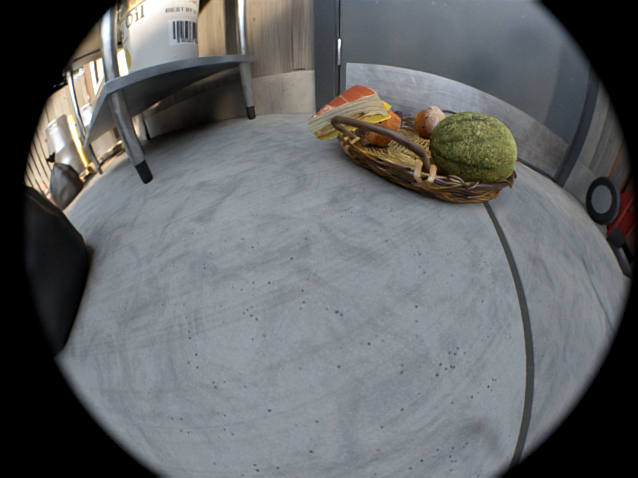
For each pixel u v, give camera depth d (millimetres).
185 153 405
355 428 63
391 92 499
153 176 318
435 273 147
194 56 299
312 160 304
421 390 78
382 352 103
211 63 318
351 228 189
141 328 91
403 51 379
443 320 115
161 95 478
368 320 121
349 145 245
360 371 94
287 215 203
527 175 362
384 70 449
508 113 362
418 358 96
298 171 276
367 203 218
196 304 122
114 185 333
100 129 294
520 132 378
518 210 218
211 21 345
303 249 169
